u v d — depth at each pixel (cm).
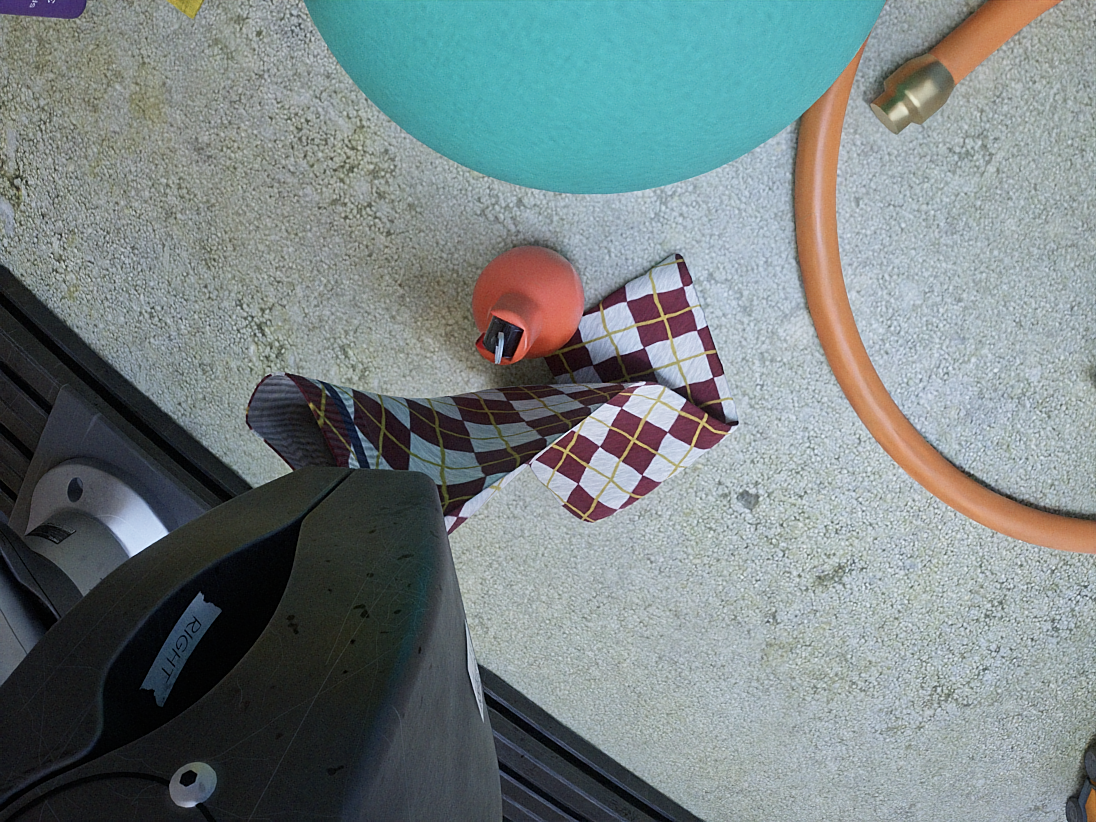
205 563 11.5
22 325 36.2
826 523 35.5
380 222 33.0
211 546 12.0
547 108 15.9
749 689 40.4
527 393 30.1
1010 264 29.3
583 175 18.8
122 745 8.9
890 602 36.8
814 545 36.1
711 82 15.4
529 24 14.0
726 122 16.9
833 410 33.2
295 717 8.6
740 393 33.6
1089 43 25.1
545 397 29.5
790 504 35.4
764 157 29.4
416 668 9.4
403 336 35.1
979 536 34.5
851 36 16.4
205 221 34.2
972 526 34.4
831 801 43.2
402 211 32.6
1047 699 37.8
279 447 18.1
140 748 8.2
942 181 28.5
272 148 32.3
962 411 32.2
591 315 32.2
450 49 15.0
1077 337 30.0
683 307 31.6
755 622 38.5
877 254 30.2
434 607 10.5
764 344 32.5
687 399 33.9
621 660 40.8
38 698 8.9
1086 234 28.2
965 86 26.9
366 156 31.9
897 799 42.4
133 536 34.6
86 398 35.5
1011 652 36.9
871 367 30.8
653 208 30.9
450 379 35.6
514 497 37.6
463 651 12.4
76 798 7.5
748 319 32.2
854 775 42.0
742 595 37.9
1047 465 32.5
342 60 18.2
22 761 8.0
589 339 32.5
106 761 8.0
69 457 35.7
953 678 38.1
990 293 29.9
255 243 34.3
